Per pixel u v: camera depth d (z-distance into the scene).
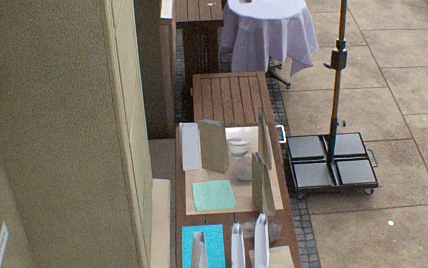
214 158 2.964
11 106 1.766
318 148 4.355
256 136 3.234
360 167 4.174
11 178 1.927
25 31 1.627
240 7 4.864
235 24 4.926
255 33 4.809
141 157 2.329
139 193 2.179
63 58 1.684
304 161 4.259
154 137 4.742
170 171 4.443
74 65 1.699
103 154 1.887
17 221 1.994
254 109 4.059
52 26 1.624
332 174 4.188
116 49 1.791
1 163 1.870
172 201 4.193
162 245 2.516
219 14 4.354
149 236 2.451
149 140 4.740
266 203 2.734
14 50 1.659
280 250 2.594
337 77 3.857
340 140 4.420
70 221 2.048
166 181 2.837
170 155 4.589
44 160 1.890
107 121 1.816
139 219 2.169
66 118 1.802
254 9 4.834
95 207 2.014
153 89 4.490
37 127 1.815
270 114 4.006
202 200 2.853
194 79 4.367
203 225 2.731
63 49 1.668
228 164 3.031
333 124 4.062
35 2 1.579
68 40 1.652
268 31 4.778
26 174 1.920
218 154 2.937
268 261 2.530
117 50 1.793
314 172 4.151
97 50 1.676
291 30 4.841
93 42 1.661
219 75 4.400
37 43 1.651
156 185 2.804
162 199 2.738
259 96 4.178
